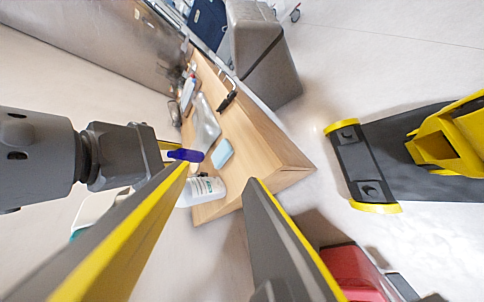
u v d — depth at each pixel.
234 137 0.326
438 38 0.558
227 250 0.477
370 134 0.588
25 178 0.071
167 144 0.201
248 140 0.283
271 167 0.226
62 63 0.546
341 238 0.729
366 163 0.572
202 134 0.498
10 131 0.067
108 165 0.113
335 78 0.861
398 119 0.527
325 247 0.762
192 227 0.449
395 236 0.583
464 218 0.465
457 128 0.250
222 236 0.502
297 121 1.035
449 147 0.335
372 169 0.555
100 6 0.543
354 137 0.603
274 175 0.255
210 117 0.461
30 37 0.525
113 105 0.579
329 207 0.793
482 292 0.423
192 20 1.315
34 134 0.075
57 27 0.539
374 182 0.533
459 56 0.513
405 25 0.641
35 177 0.075
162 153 0.581
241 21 0.518
